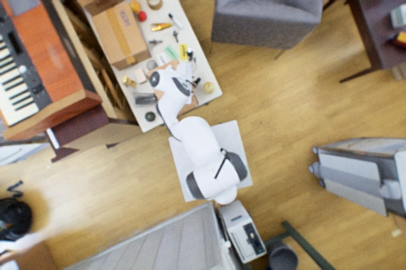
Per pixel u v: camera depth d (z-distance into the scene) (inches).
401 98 80.22
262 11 51.83
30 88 33.37
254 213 82.30
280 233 82.46
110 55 46.82
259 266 82.99
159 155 81.93
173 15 51.53
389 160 48.97
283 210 82.14
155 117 51.42
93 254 83.53
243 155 53.20
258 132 81.23
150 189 82.42
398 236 82.01
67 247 83.55
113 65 47.74
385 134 80.74
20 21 32.01
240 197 82.15
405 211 47.11
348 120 80.71
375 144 61.81
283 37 59.80
